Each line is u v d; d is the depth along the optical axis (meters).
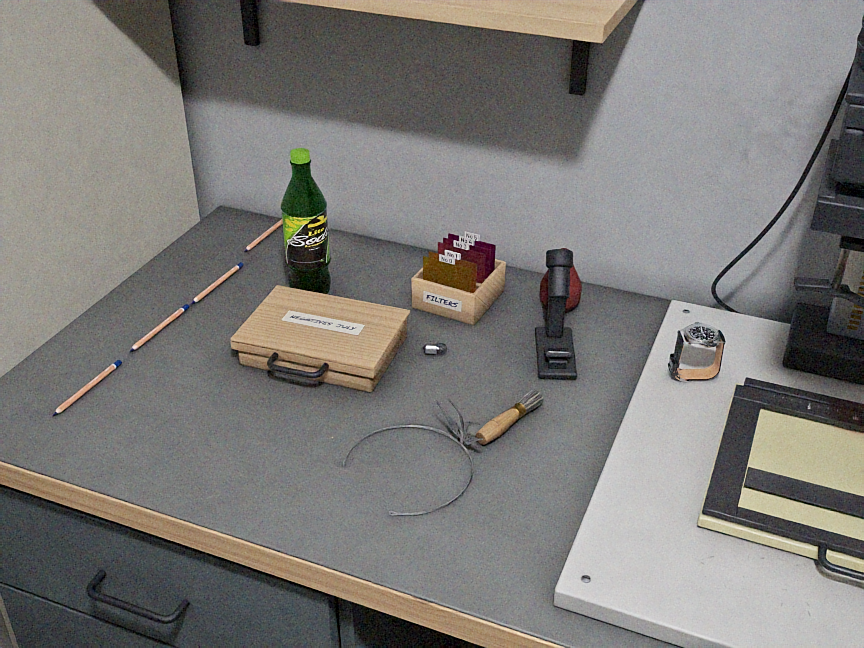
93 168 1.444
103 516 1.158
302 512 1.114
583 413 1.256
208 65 1.578
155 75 1.529
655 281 1.469
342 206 1.619
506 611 1.002
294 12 1.470
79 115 1.394
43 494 1.182
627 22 1.290
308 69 1.510
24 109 1.298
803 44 1.222
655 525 1.064
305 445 1.206
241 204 1.700
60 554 1.270
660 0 1.260
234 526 1.097
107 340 1.386
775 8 1.213
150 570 1.209
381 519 1.106
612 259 1.477
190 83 1.610
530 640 0.978
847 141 0.861
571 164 1.423
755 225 1.365
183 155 1.640
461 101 1.439
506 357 1.353
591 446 1.205
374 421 1.243
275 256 1.573
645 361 1.346
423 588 1.026
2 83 1.255
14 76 1.270
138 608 1.202
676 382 1.267
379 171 1.556
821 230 0.907
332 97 1.520
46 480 1.164
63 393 1.290
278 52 1.516
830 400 1.193
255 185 1.667
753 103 1.281
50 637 1.395
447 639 1.572
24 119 1.301
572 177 1.433
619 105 1.351
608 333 1.400
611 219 1.444
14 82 1.272
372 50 1.452
